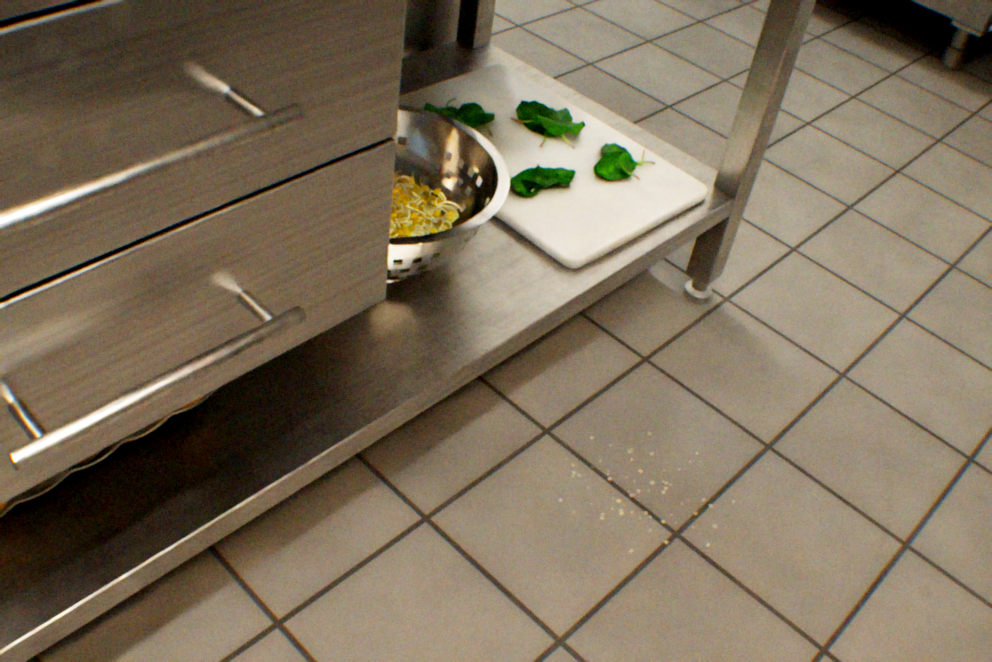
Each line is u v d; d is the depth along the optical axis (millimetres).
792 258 1504
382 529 1035
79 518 777
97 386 583
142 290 568
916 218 1642
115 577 741
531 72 1457
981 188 1754
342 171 642
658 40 2051
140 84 489
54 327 533
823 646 985
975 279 1526
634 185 1226
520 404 1198
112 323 564
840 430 1229
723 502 1118
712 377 1276
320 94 588
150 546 766
